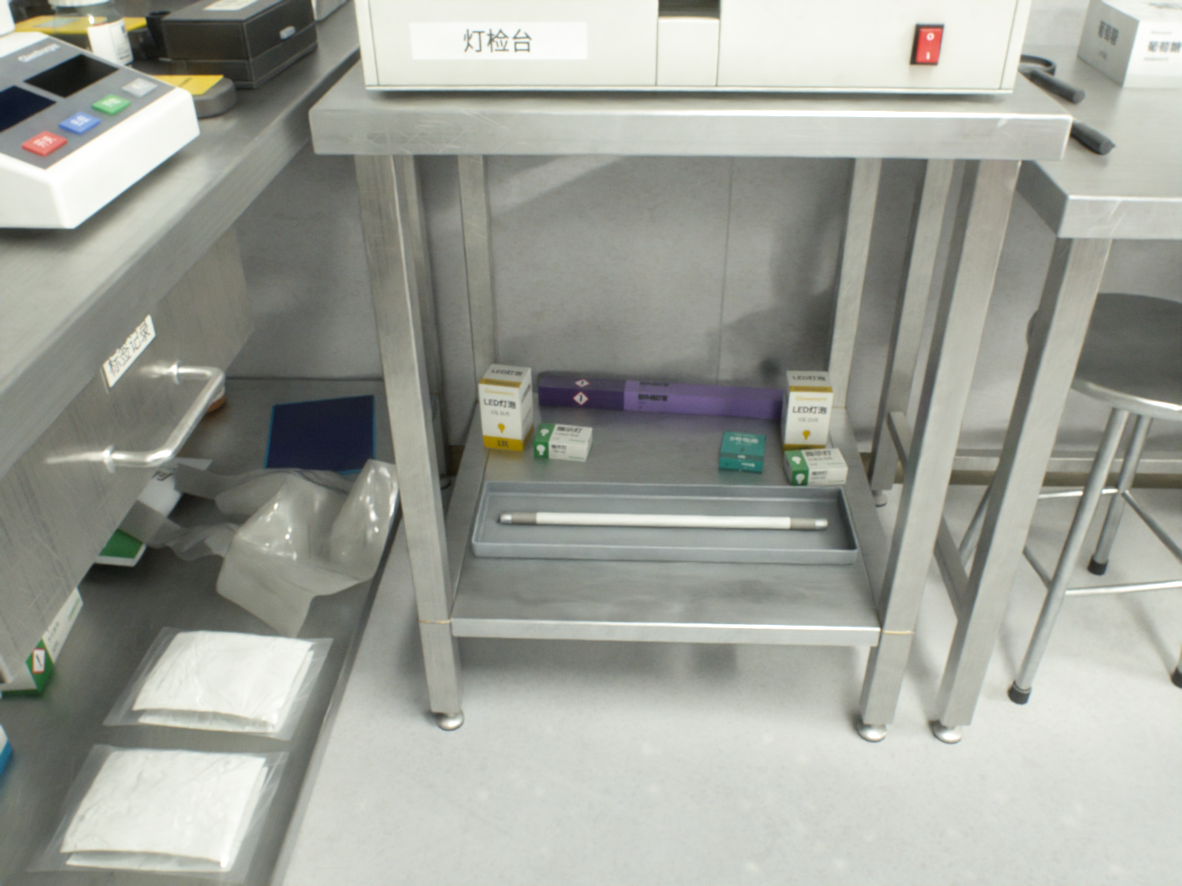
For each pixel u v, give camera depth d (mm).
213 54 905
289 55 986
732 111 848
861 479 1462
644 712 1361
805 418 1474
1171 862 1161
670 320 1674
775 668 1425
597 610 1238
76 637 1204
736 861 1172
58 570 578
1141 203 874
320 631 1211
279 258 1641
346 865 1171
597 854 1181
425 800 1246
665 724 1343
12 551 534
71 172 616
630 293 1650
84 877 938
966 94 889
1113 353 1194
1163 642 1458
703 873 1160
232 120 838
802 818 1220
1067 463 1514
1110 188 889
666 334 1688
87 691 1132
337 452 1524
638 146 867
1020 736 1319
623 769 1283
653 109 852
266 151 811
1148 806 1225
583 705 1372
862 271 1494
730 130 856
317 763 1068
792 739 1320
